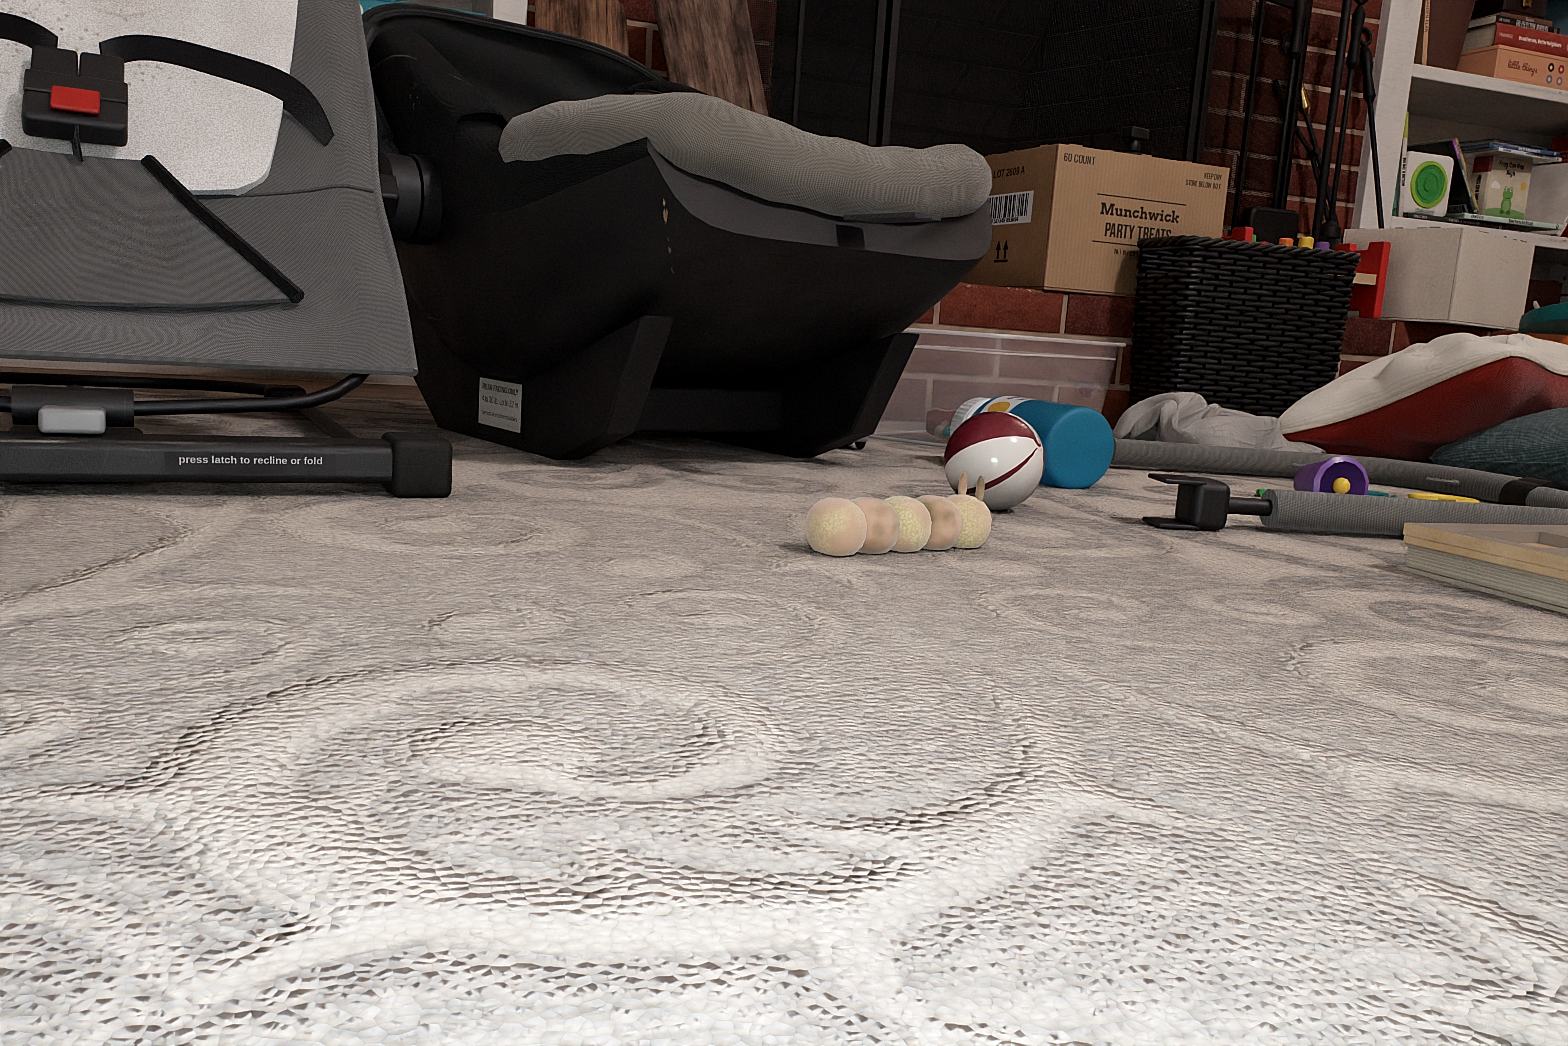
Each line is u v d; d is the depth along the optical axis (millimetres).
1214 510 855
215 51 896
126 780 304
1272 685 466
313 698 375
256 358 774
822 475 1030
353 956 230
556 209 890
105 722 342
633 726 370
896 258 936
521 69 1378
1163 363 1756
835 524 658
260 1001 214
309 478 737
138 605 468
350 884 258
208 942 232
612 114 844
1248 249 1727
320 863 267
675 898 262
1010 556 706
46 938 229
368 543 615
